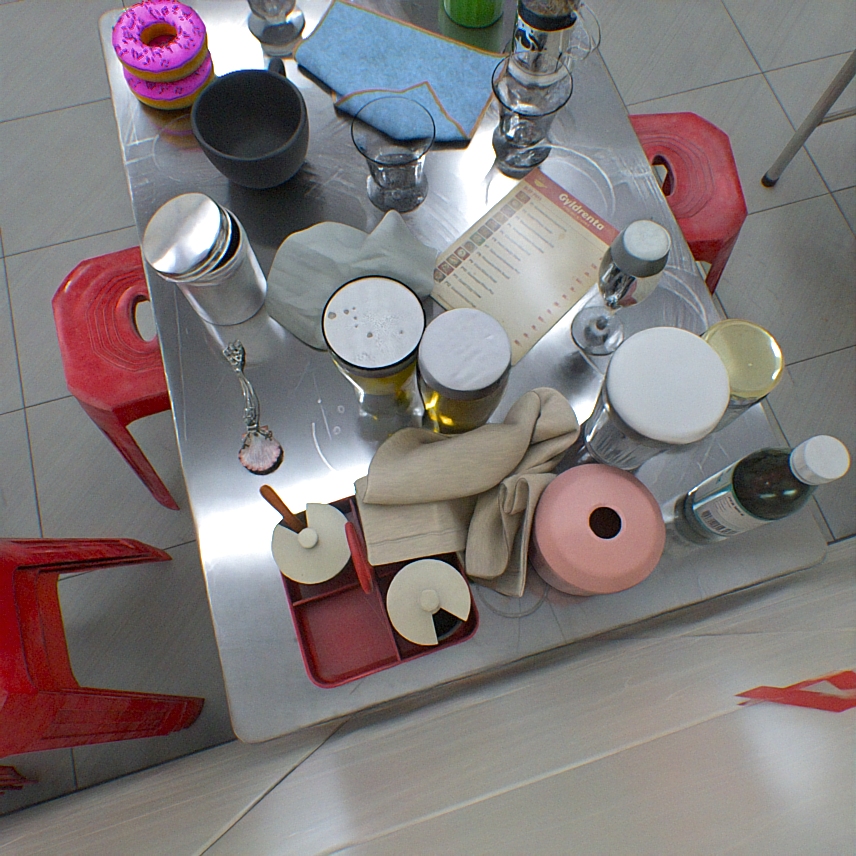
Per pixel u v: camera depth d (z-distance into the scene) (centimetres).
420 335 55.5
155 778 85.6
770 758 16.4
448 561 64.3
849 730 16.6
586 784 19.4
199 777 65.3
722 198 114.0
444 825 19.9
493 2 81.9
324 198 77.0
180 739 128.3
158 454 144.9
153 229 63.6
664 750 20.3
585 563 54.9
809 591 54.2
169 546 139.1
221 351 71.0
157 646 133.2
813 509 144.1
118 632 133.9
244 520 65.7
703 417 53.4
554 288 73.7
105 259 108.0
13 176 165.3
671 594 64.4
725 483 57.4
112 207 163.2
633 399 53.7
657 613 63.9
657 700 28.6
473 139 79.8
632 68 179.2
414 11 85.6
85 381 101.7
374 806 25.8
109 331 104.5
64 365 102.8
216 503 66.2
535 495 57.2
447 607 55.0
